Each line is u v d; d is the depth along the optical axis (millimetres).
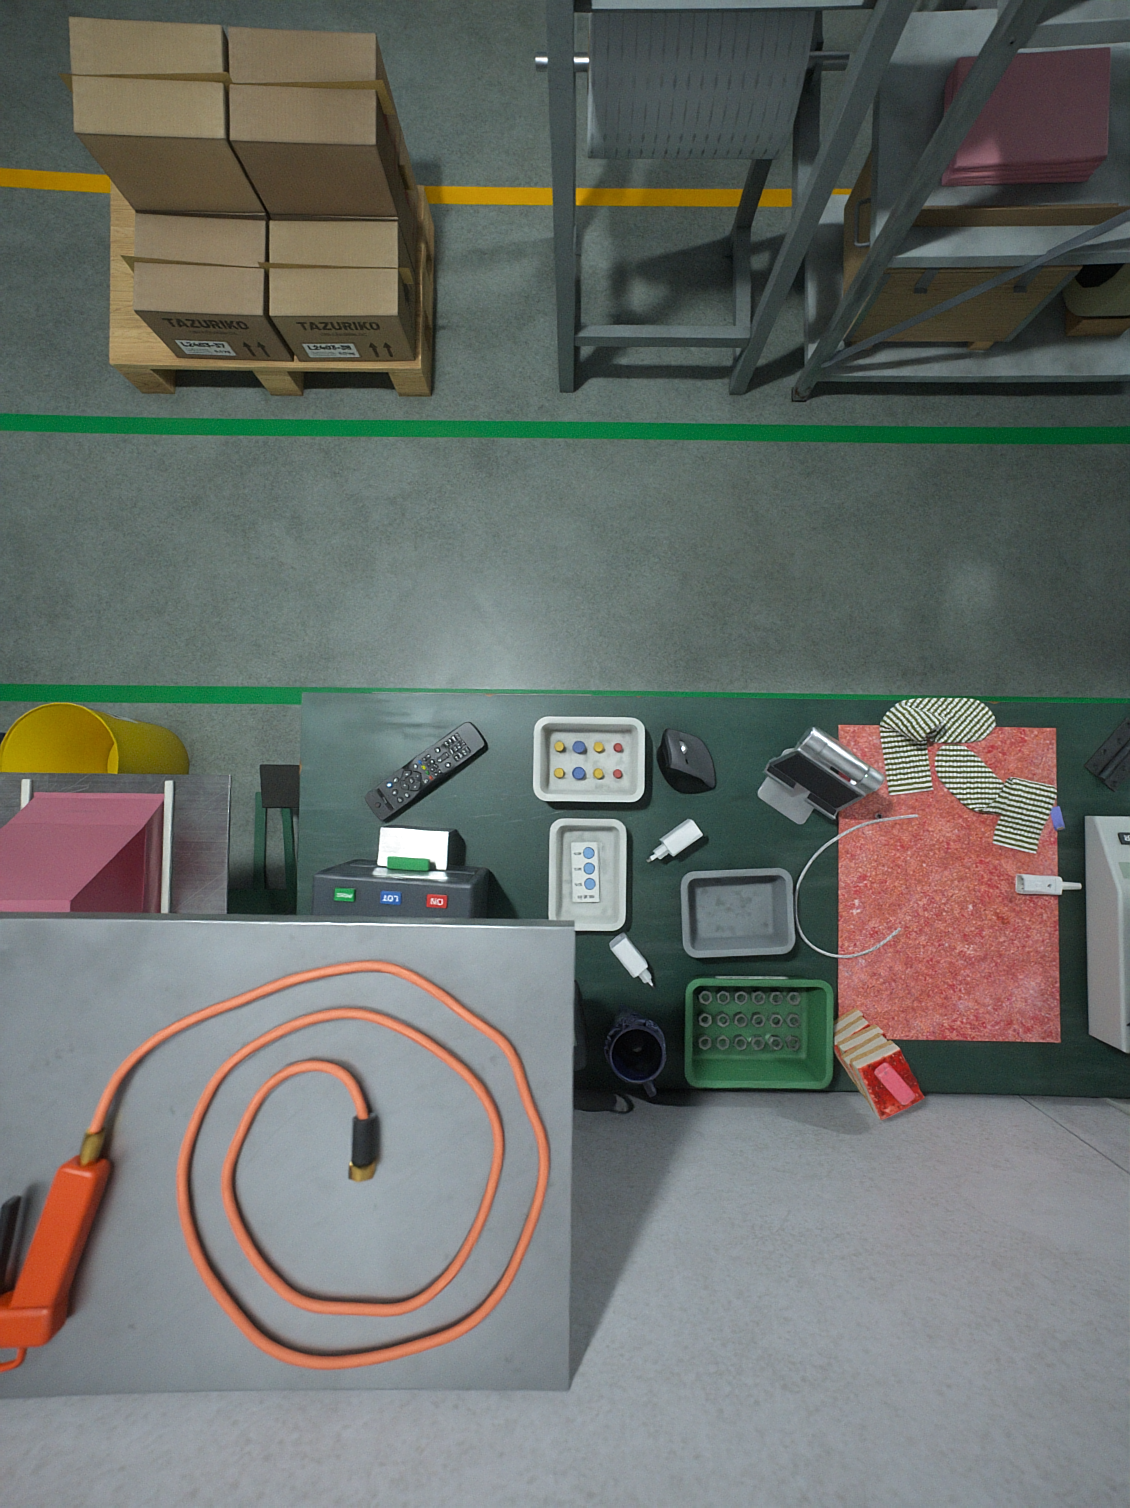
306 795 1088
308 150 1457
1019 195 1402
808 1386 560
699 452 1915
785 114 1276
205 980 563
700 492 1912
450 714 1091
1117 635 1893
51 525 1917
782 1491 481
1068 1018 1070
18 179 1949
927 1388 562
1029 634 1894
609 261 1935
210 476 1920
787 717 1088
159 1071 560
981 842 1078
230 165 1501
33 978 563
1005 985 1070
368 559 1909
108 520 1917
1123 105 1407
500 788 1087
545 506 1912
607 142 1328
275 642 1903
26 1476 496
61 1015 562
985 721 1080
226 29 1962
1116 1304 661
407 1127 558
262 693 1897
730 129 1299
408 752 1089
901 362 1799
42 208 1947
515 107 1951
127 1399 548
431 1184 556
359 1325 553
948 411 1916
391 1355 544
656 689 1893
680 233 1937
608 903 1076
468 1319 547
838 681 1892
